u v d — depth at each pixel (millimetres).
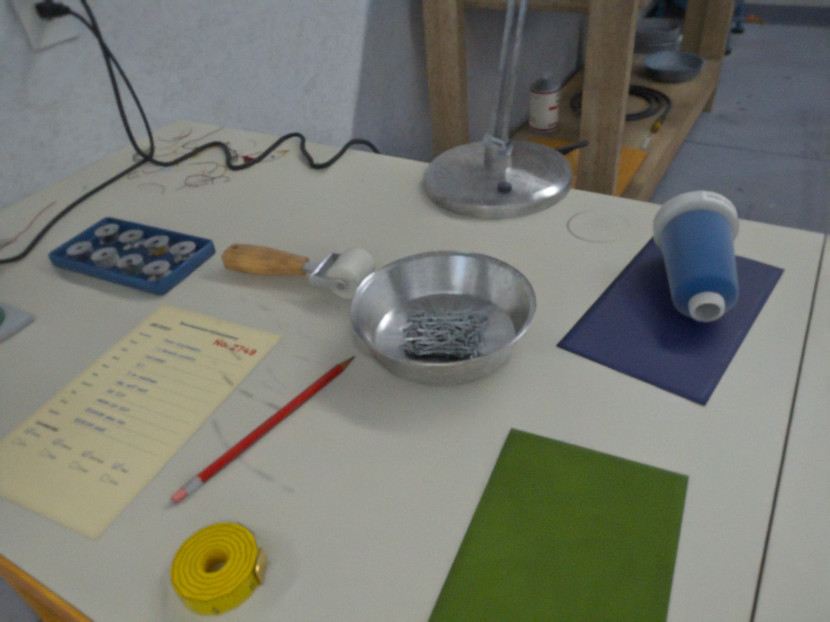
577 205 703
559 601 364
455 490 430
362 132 1522
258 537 415
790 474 418
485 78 2010
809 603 354
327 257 623
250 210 756
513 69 679
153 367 552
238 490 445
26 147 869
